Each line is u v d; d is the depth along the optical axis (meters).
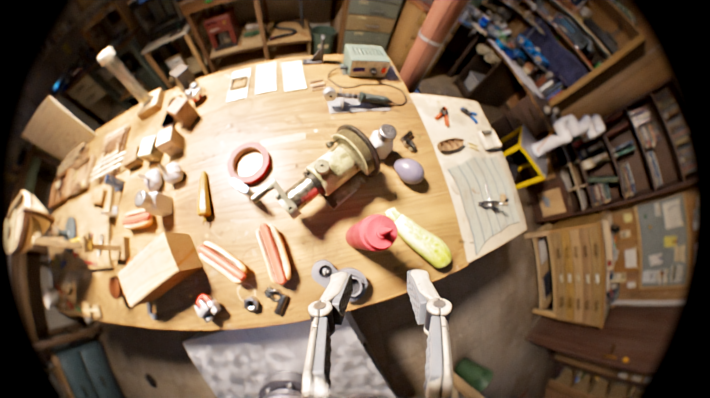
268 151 0.408
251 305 0.323
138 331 0.687
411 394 0.951
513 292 1.295
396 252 0.401
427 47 0.444
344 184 0.401
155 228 0.312
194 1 0.531
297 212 0.306
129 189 0.311
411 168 0.392
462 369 0.966
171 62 0.947
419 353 1.054
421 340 1.082
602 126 0.481
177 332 0.798
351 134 0.311
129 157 0.296
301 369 0.412
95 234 0.234
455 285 1.221
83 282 0.187
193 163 0.368
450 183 0.494
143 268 0.216
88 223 0.230
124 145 0.324
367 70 0.485
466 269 1.267
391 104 0.503
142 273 0.213
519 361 1.120
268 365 0.398
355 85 0.501
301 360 0.420
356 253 0.387
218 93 0.425
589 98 0.718
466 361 1.018
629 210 0.511
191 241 0.324
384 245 0.227
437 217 0.438
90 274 0.208
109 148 0.303
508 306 1.252
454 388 0.838
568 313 0.835
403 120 0.494
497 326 1.188
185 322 0.277
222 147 0.391
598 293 0.580
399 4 0.985
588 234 0.747
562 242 1.004
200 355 0.357
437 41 0.412
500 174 0.548
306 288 0.353
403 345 1.057
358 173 0.413
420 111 0.543
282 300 0.325
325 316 0.074
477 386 0.827
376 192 0.427
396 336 1.069
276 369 0.398
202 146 0.382
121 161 0.316
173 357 0.723
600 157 0.703
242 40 1.153
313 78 0.485
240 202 0.370
